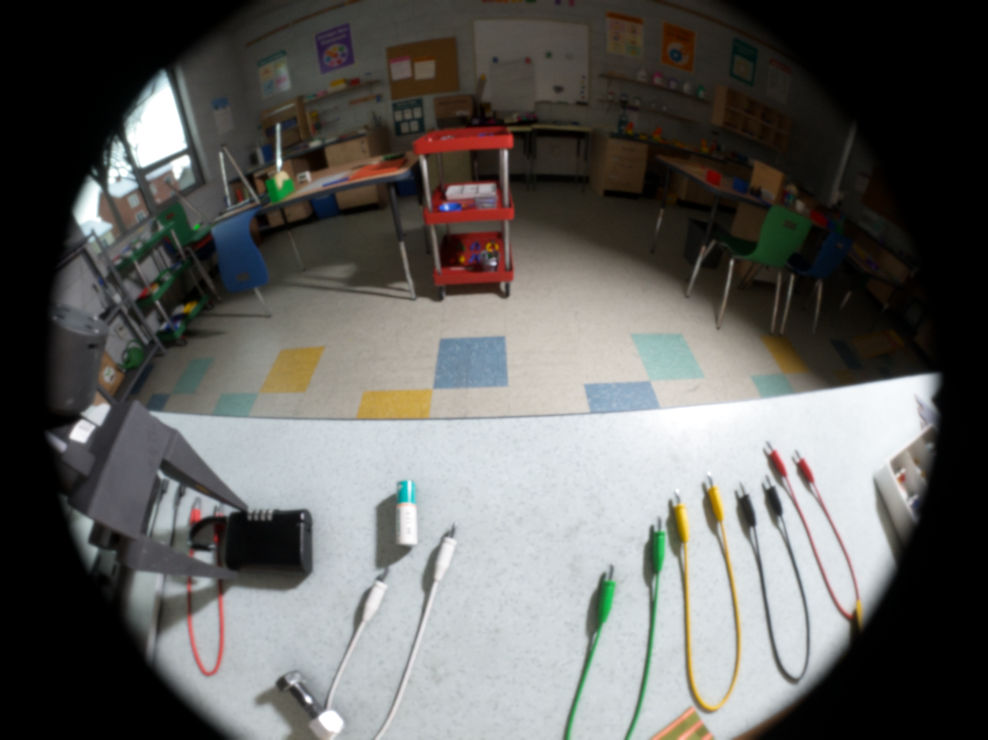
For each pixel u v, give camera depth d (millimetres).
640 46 1888
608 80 2301
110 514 59
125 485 73
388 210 2867
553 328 1511
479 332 1511
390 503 226
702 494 213
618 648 145
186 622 127
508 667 144
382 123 2686
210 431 269
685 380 1261
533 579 186
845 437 216
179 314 1660
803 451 219
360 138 2281
